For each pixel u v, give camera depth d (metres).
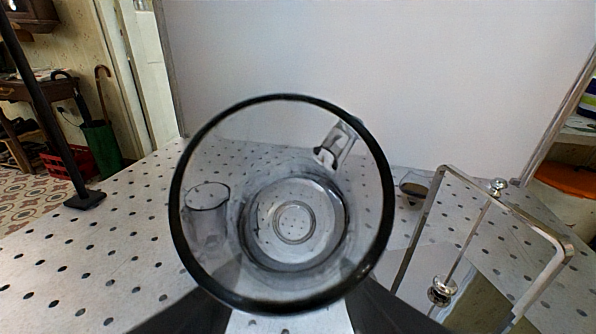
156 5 0.741
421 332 0.066
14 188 1.857
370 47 0.677
